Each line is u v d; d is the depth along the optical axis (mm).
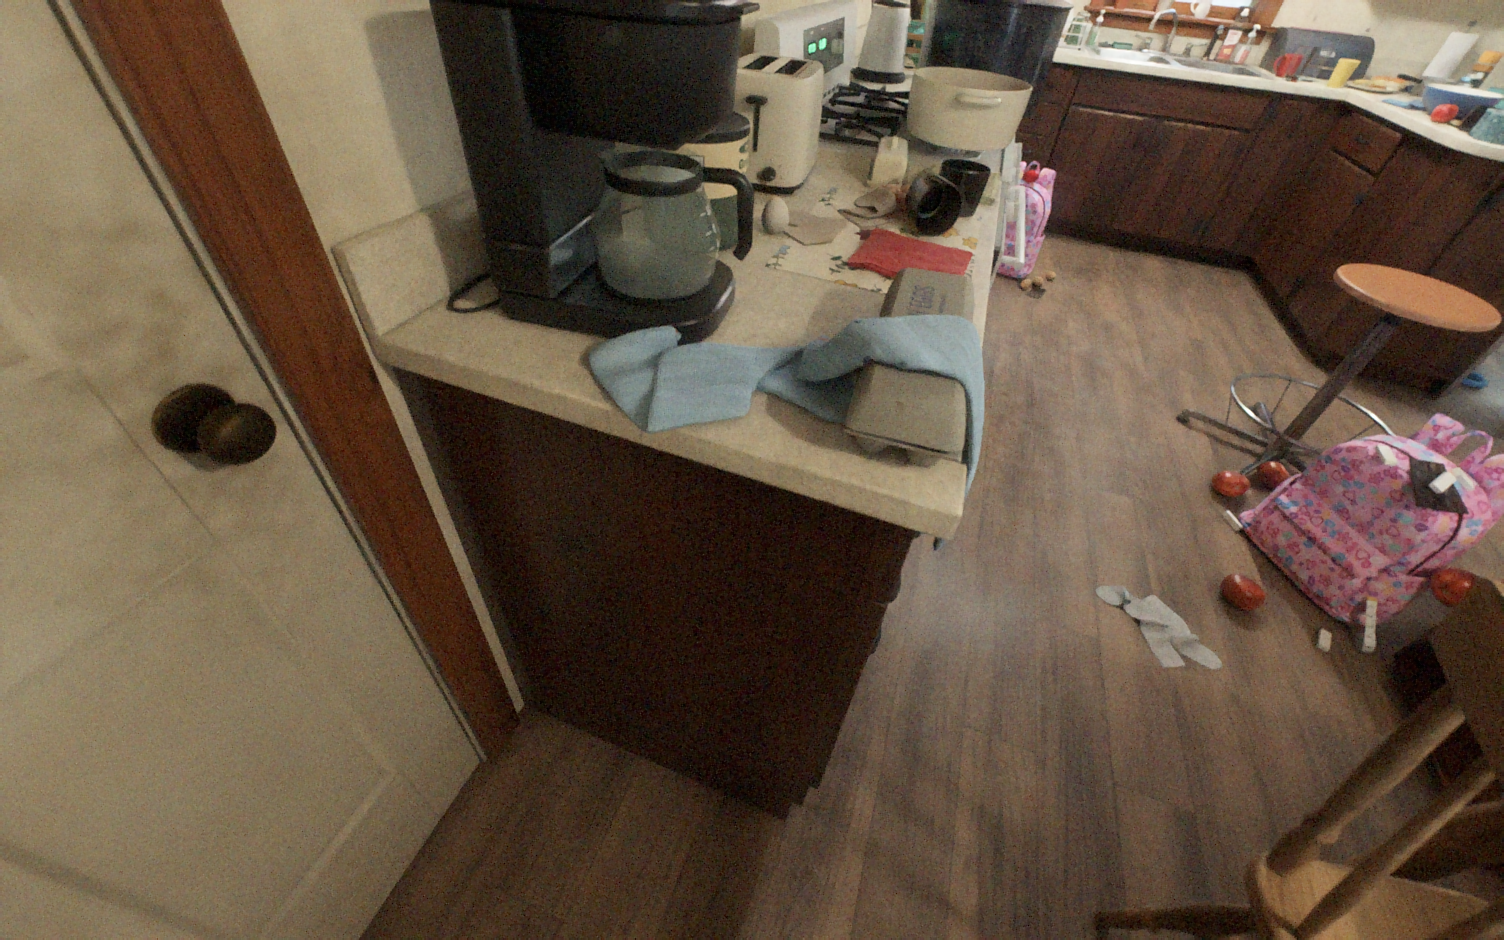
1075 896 1055
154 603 535
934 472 540
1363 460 1461
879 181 1147
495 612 1004
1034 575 1594
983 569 1597
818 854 1074
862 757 1207
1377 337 1724
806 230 944
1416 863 812
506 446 702
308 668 705
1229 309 2951
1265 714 1342
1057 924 1022
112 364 451
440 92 651
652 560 739
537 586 891
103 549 478
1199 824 1159
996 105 1204
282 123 512
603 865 1039
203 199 459
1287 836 692
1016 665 1389
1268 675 1417
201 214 461
